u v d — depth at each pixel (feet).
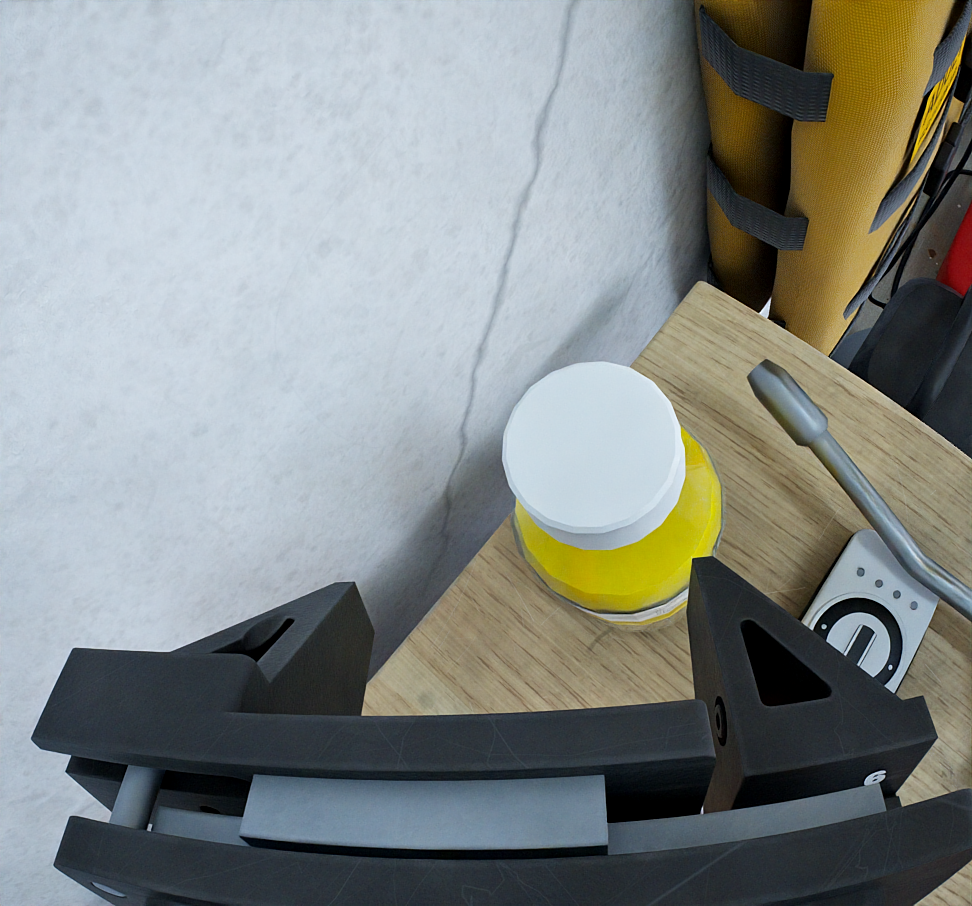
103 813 0.906
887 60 0.600
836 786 0.285
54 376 0.482
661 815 0.238
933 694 0.774
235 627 0.354
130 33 0.361
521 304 0.973
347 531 0.985
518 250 0.882
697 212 1.258
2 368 0.438
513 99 0.691
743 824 0.205
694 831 0.207
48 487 0.535
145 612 0.736
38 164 0.371
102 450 0.564
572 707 0.930
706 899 0.166
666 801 0.230
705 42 0.788
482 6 0.571
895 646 0.755
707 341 1.038
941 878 0.173
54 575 0.593
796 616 0.874
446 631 1.020
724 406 0.998
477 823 0.207
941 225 3.707
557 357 1.170
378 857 0.211
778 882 0.164
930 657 0.792
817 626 0.800
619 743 0.215
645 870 0.178
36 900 0.880
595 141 0.856
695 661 0.396
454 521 1.257
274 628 0.361
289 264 0.610
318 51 0.485
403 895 0.182
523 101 0.704
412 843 0.204
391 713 1.004
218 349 0.606
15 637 0.588
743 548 0.927
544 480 0.467
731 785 0.296
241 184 0.516
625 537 0.478
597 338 1.252
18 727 0.654
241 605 0.885
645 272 1.239
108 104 0.385
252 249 0.567
